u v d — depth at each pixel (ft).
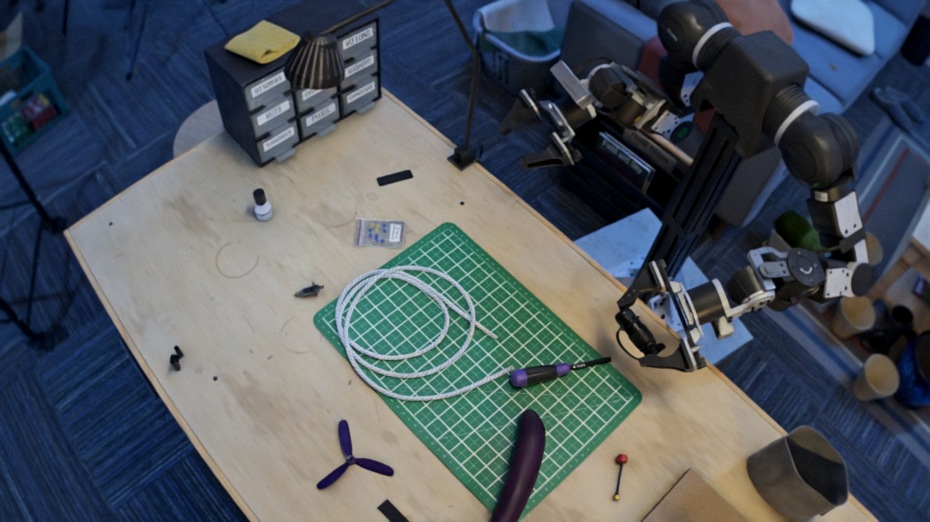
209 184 3.809
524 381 3.192
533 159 3.429
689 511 2.901
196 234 3.609
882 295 6.697
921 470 5.985
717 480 3.050
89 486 5.367
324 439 3.043
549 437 3.124
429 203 3.833
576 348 3.391
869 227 7.813
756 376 6.526
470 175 3.968
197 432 2.996
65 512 5.190
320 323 3.362
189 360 3.195
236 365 3.205
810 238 6.727
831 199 2.918
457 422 3.135
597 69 3.414
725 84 3.100
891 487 5.878
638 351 3.413
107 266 3.449
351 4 3.751
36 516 5.114
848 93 7.191
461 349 3.321
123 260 3.479
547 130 8.172
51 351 6.058
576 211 7.504
